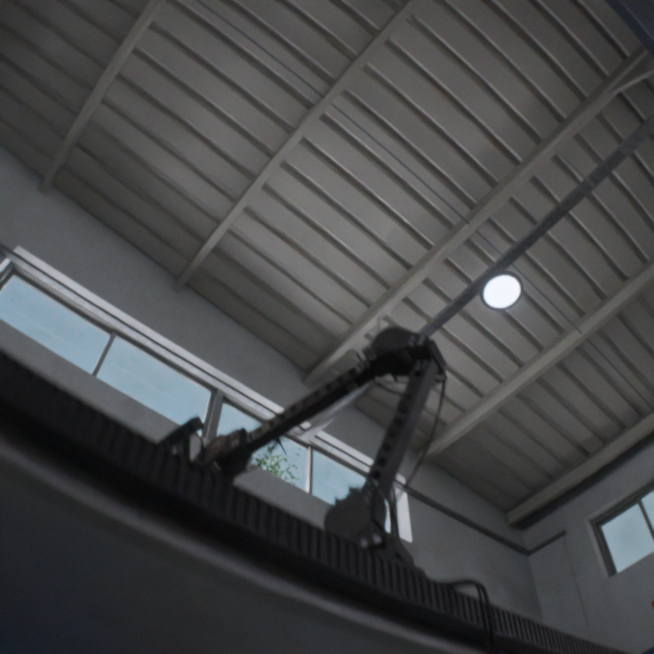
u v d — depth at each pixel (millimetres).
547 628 711
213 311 5105
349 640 654
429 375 1002
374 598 560
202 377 4396
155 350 4244
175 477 476
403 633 583
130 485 453
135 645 692
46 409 426
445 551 5003
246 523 493
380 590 550
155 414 3829
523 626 674
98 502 446
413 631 595
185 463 490
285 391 5037
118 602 612
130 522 456
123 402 3700
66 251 4264
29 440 436
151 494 460
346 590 550
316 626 629
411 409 945
